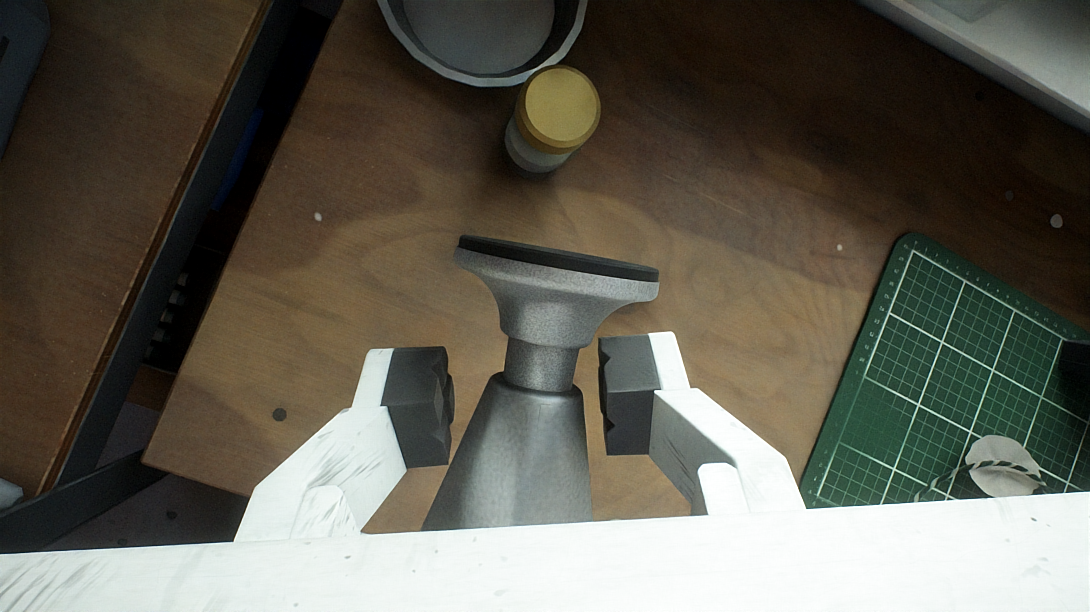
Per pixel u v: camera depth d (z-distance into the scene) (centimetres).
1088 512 7.8
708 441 10.0
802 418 43.7
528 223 39.9
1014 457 46.5
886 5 45.1
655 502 41.2
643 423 11.5
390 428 11.2
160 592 7.5
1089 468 48.7
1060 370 48.3
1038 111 48.9
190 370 35.4
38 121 30.6
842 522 7.9
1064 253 49.1
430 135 38.7
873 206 45.4
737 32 43.4
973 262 47.2
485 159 39.4
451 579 7.5
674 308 41.9
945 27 32.3
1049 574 7.2
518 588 7.3
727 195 42.9
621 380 11.2
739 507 8.9
